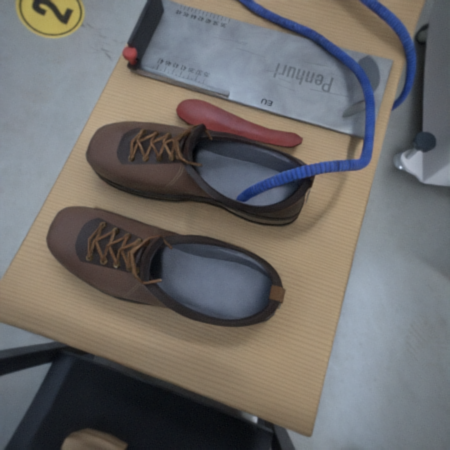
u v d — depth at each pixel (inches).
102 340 17.34
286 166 17.20
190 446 25.36
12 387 33.54
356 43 22.33
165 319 17.59
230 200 16.13
